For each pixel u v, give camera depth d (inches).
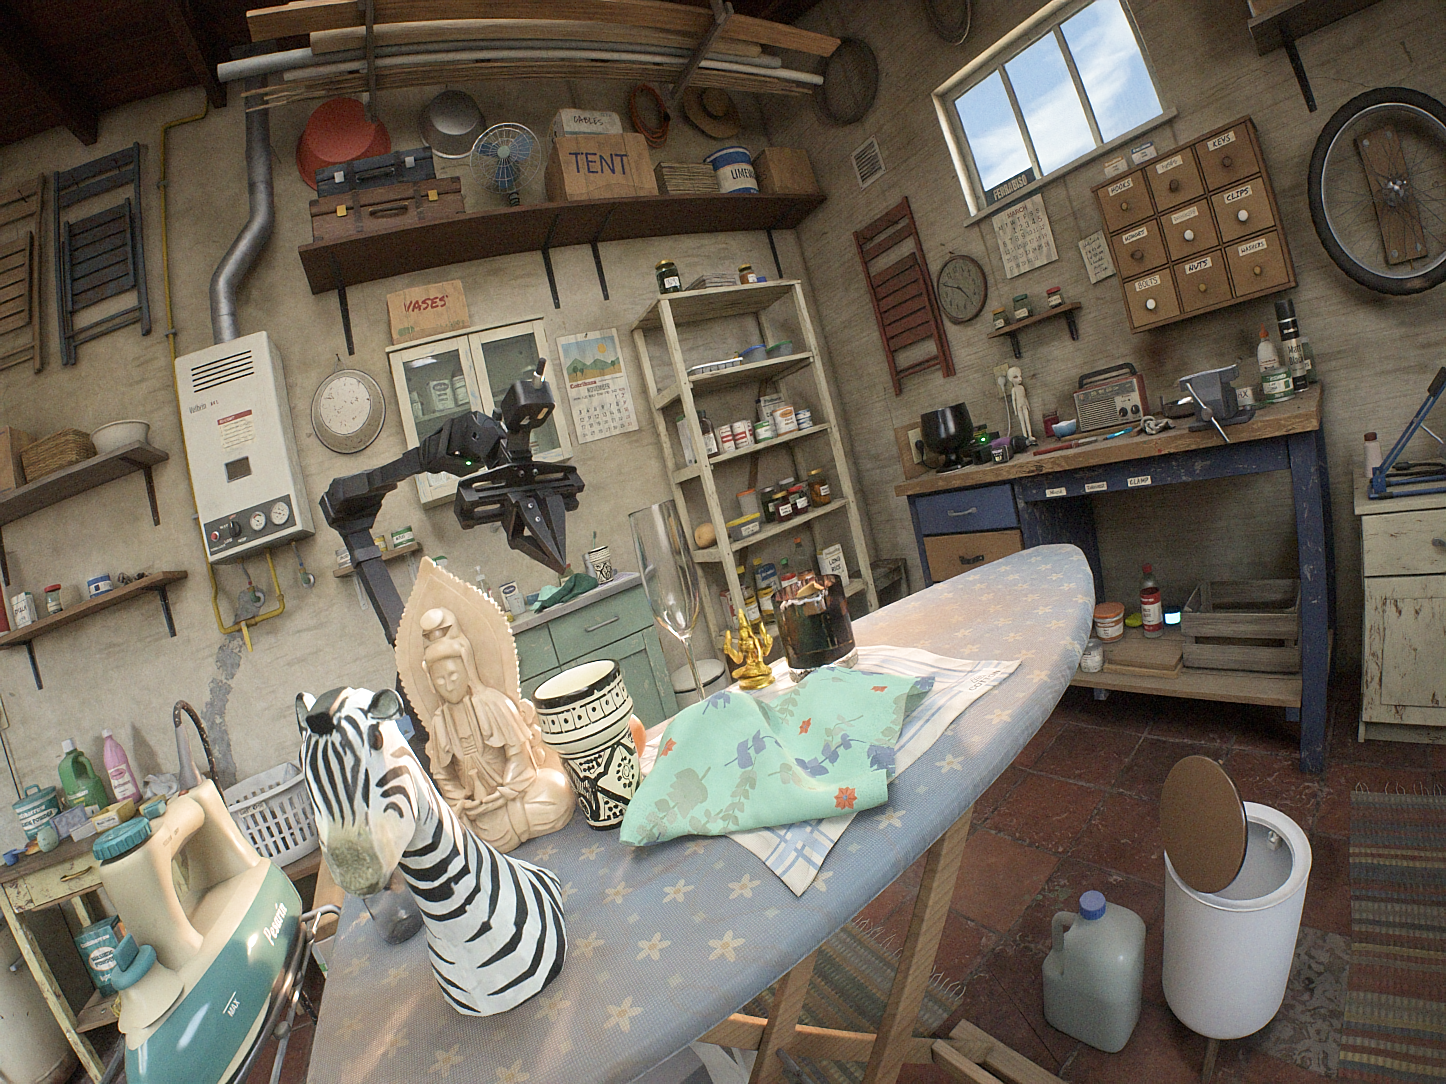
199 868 12.58
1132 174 55.21
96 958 40.26
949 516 77.61
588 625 74.74
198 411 56.04
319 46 46.71
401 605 30.89
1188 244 52.18
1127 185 56.21
